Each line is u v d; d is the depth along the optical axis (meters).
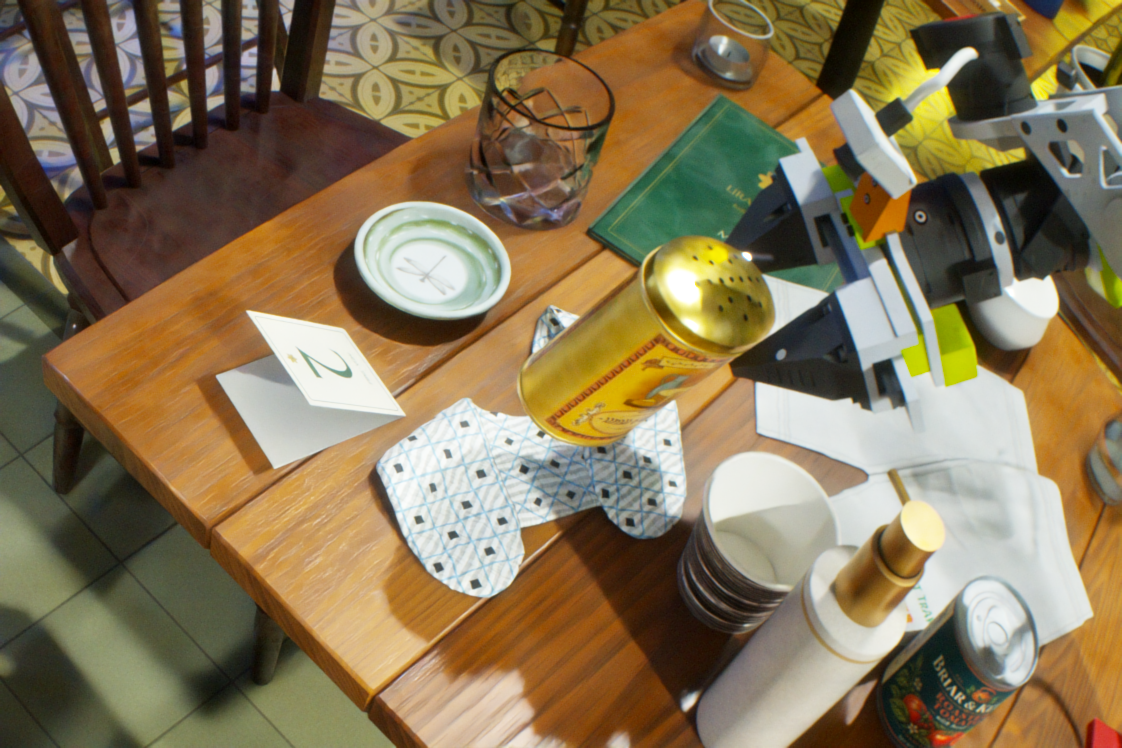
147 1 1.058
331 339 0.723
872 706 0.633
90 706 1.426
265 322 0.687
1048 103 0.420
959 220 0.461
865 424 0.728
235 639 1.474
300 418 0.710
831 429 0.725
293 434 0.704
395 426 0.711
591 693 0.633
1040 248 0.439
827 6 2.294
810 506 0.625
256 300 0.752
